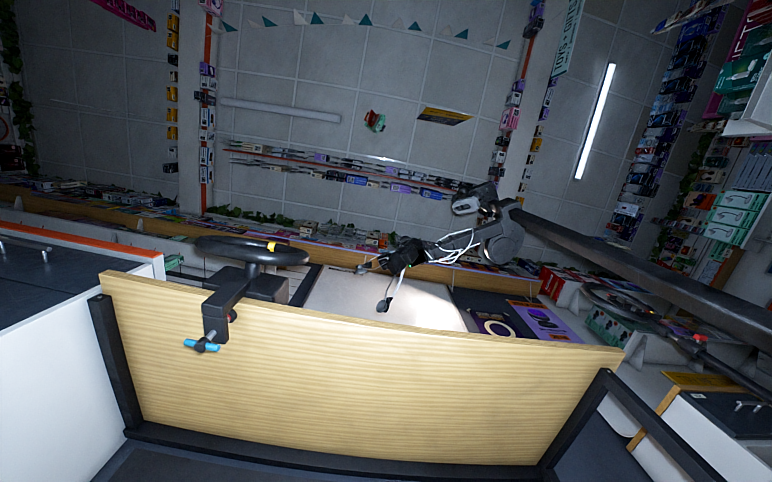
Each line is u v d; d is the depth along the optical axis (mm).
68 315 429
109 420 537
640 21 2113
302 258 566
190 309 504
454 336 540
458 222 2718
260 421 614
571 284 1924
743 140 2021
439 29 2144
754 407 683
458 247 958
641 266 409
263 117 2344
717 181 2195
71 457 450
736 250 2005
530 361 567
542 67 2046
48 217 1385
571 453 803
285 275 1669
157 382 570
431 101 2342
